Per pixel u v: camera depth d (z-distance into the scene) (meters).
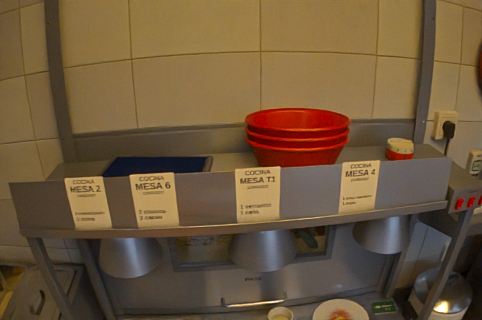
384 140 0.862
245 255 0.718
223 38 0.743
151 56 0.740
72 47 0.702
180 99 0.790
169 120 0.808
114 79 0.750
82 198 0.532
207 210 0.564
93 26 0.690
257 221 0.580
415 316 0.904
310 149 0.653
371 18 0.753
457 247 0.709
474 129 0.919
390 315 0.995
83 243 0.837
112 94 0.764
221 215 0.570
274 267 0.712
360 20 0.753
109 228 0.555
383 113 0.863
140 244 0.695
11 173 0.808
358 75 0.812
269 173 0.553
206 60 0.760
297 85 0.808
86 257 0.857
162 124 0.810
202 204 0.559
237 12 0.721
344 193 0.582
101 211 0.543
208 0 0.702
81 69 0.727
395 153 0.739
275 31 0.749
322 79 0.808
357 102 0.842
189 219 0.566
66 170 0.727
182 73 0.766
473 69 0.833
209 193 0.554
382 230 0.741
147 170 0.703
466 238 1.122
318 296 1.075
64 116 0.733
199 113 0.810
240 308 1.055
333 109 0.843
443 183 0.605
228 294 1.026
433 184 0.602
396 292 1.161
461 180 0.654
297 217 0.588
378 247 0.746
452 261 0.729
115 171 0.699
